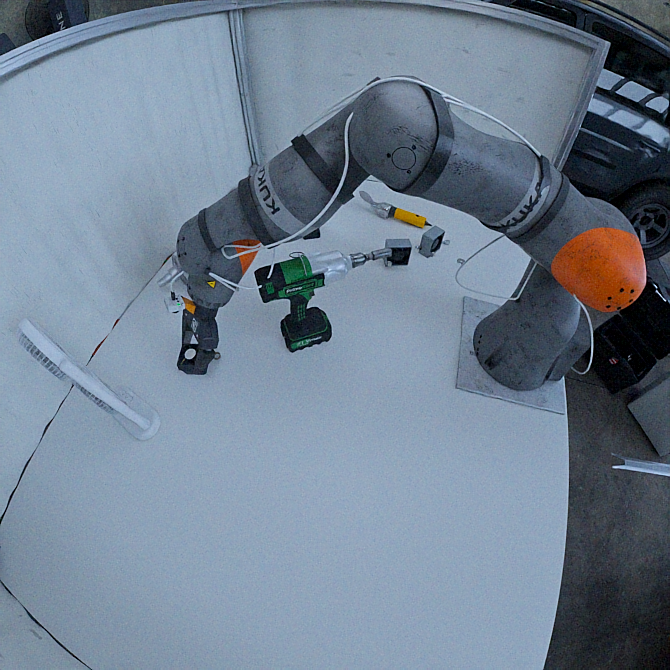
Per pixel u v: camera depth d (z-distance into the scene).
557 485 0.559
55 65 0.379
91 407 0.670
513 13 0.565
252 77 1.003
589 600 0.958
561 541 0.488
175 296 0.596
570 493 1.297
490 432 0.641
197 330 0.633
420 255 0.976
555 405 0.658
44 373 0.605
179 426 0.653
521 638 0.385
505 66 0.731
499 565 0.478
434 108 0.279
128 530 0.512
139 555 0.485
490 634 0.400
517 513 0.534
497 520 0.531
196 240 0.480
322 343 0.783
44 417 0.619
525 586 0.446
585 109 0.696
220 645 0.398
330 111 0.350
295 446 0.634
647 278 2.029
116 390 0.673
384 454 0.623
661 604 0.819
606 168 1.646
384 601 0.456
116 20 0.421
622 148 1.468
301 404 0.690
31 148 0.426
